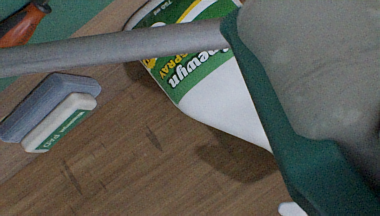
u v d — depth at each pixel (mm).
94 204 727
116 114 739
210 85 571
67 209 739
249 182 664
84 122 753
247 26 52
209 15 585
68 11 556
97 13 581
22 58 271
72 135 755
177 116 710
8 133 647
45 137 650
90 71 668
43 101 629
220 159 681
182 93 583
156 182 703
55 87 621
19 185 769
